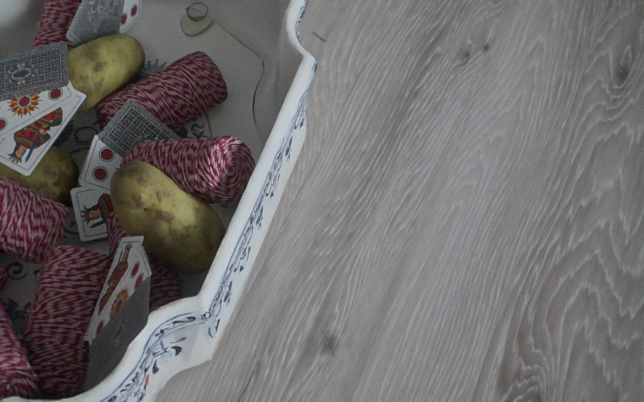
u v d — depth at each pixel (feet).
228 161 2.252
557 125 2.883
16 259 2.452
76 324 2.188
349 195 2.725
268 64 2.806
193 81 2.579
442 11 3.091
